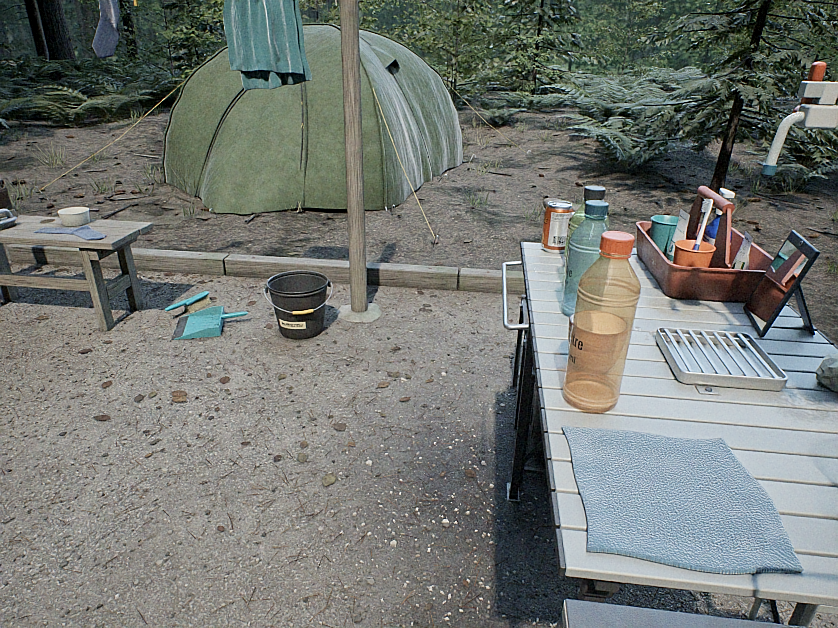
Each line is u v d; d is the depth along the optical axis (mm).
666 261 1087
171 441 1921
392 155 4531
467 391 2239
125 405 2107
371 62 4686
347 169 2549
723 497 605
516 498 1697
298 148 4485
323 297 2580
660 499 600
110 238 2478
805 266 895
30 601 1364
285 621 1329
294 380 2286
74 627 1306
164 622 1321
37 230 2542
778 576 519
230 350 2502
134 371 2326
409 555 1509
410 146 5014
